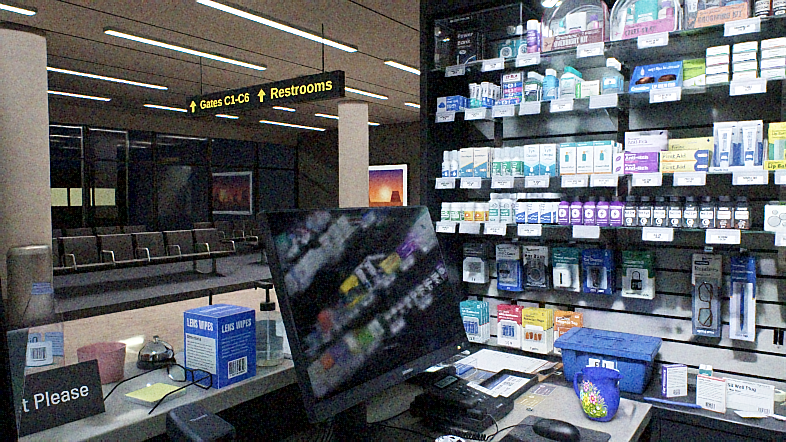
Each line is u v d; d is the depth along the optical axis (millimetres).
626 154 1585
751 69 1407
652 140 1671
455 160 1919
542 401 1559
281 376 1193
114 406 990
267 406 1281
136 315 6930
